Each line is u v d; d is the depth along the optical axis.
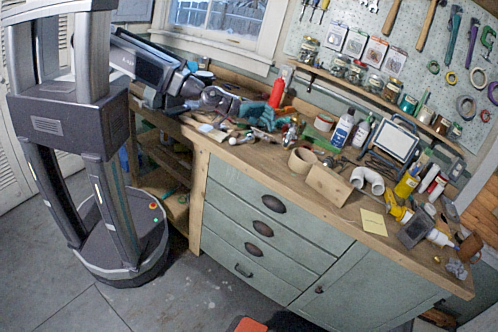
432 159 0.882
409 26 0.691
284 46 1.056
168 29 1.482
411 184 0.698
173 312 0.954
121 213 0.675
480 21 0.466
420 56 0.723
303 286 0.862
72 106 0.405
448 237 0.524
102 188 0.552
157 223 1.123
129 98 0.911
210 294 1.105
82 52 0.337
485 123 0.633
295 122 0.718
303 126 1.026
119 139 0.553
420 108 0.777
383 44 0.773
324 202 0.616
